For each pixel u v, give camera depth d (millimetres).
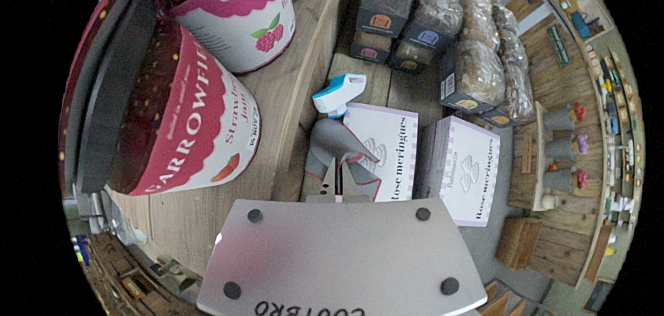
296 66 116
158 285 705
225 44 70
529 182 942
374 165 339
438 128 347
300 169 344
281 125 112
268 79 114
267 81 113
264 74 113
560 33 611
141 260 734
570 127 635
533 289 1153
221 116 59
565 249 536
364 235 59
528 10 952
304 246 54
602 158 345
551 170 814
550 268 607
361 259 51
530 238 936
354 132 340
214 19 50
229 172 83
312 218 64
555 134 907
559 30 608
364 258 51
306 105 273
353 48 367
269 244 53
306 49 118
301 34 118
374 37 327
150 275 724
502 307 814
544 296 1141
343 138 315
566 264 456
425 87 423
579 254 364
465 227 1081
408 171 345
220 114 58
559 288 900
